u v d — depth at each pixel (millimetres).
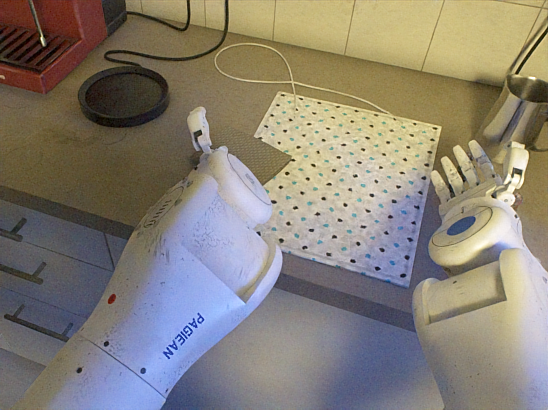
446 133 842
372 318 649
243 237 376
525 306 366
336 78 947
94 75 907
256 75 951
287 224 701
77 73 949
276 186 750
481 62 913
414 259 667
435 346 399
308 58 992
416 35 921
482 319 379
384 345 729
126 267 352
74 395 307
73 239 842
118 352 322
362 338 737
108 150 806
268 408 1049
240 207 417
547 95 751
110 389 312
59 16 929
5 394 1466
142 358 326
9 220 877
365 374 807
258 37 1041
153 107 845
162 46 1017
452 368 379
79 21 924
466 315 391
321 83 936
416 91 922
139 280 339
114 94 879
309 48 1016
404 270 650
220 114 871
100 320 337
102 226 730
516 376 346
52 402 306
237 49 1012
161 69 961
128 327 329
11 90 911
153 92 884
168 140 823
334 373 841
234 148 793
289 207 722
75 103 887
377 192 743
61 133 832
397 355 735
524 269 383
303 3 956
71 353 326
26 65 886
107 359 318
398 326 640
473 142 668
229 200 418
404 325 634
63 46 929
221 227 365
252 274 375
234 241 369
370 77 950
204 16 1052
